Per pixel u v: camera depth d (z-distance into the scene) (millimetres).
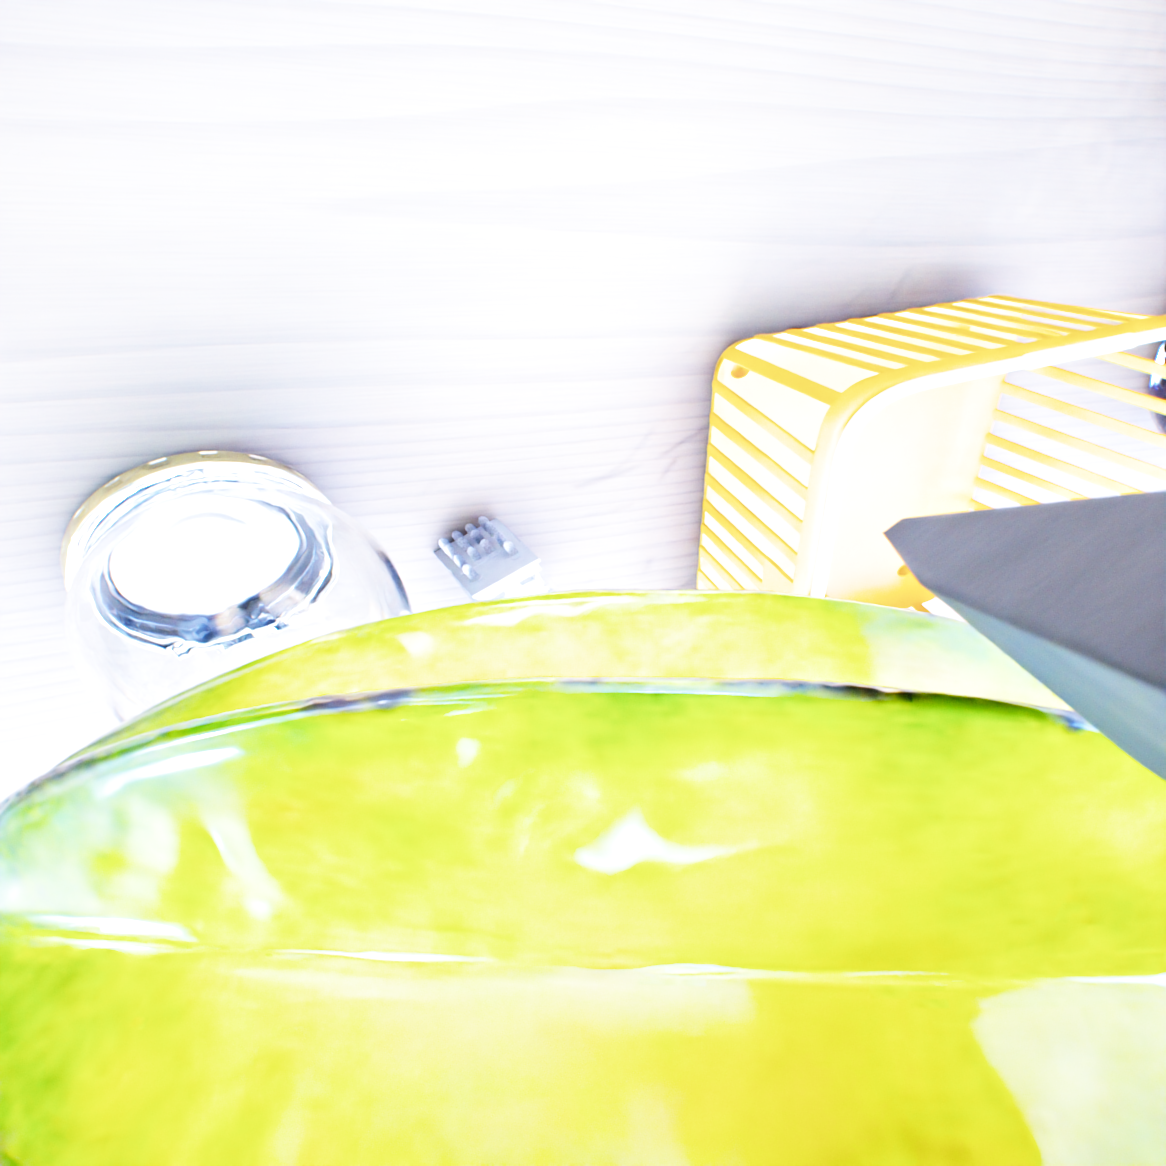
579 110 263
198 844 73
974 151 323
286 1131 66
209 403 266
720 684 64
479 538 316
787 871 68
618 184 279
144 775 71
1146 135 349
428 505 312
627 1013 70
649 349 313
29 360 242
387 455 296
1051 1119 65
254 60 226
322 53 231
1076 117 332
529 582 311
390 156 250
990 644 97
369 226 257
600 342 305
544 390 306
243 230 245
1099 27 316
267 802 70
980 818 66
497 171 263
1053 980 71
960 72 304
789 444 283
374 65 237
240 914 74
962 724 64
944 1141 64
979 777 65
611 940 71
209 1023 71
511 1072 67
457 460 307
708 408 336
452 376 291
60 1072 71
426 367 286
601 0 250
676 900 70
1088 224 362
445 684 66
